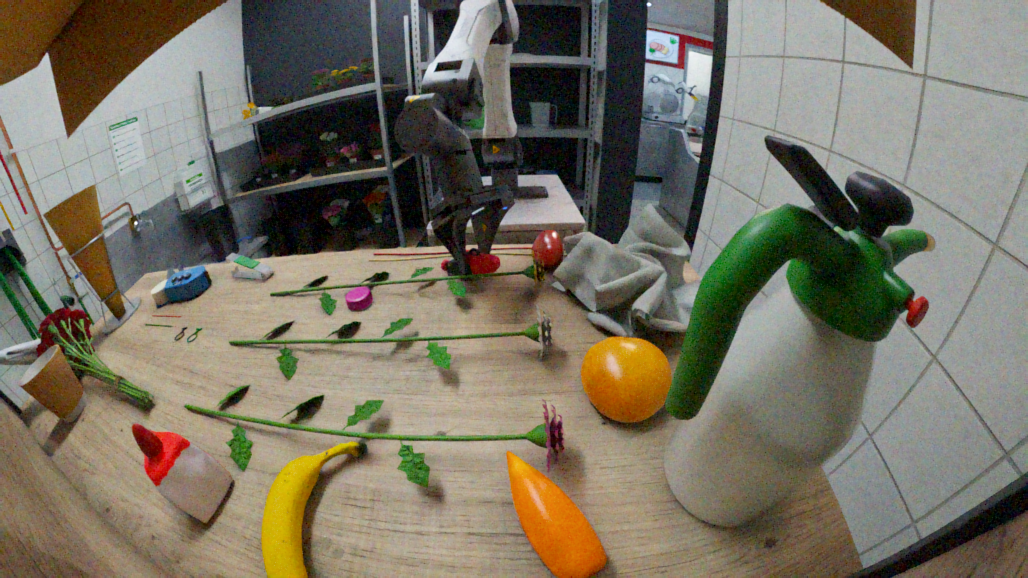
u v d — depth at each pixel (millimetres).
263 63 1519
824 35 257
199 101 1182
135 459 173
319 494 215
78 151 419
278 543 150
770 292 524
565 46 1687
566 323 406
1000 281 85
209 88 1230
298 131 1884
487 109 592
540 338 320
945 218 153
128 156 750
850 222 95
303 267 537
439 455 259
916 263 206
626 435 275
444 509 219
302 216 2055
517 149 657
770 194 501
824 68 288
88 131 443
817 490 195
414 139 325
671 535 195
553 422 242
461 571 179
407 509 216
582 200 1949
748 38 442
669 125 3770
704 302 124
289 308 431
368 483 231
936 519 110
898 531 157
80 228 234
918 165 178
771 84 426
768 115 460
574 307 433
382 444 264
